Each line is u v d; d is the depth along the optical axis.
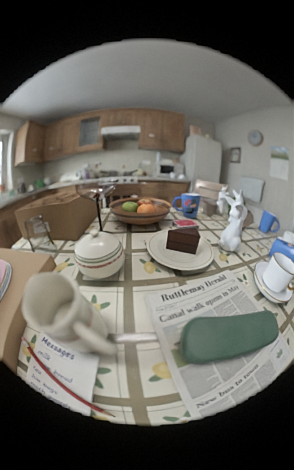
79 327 0.057
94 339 0.052
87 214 0.399
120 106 1.281
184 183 1.663
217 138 1.683
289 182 0.583
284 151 0.479
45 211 0.265
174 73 0.405
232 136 1.281
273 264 0.146
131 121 1.304
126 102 1.163
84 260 0.167
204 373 0.054
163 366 0.076
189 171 1.652
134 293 0.185
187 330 0.094
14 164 0.779
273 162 0.729
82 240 0.187
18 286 0.107
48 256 0.196
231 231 0.274
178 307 0.156
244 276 0.205
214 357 0.057
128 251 0.297
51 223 0.285
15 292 0.094
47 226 0.287
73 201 0.289
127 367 0.074
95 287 0.188
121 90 0.793
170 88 0.747
